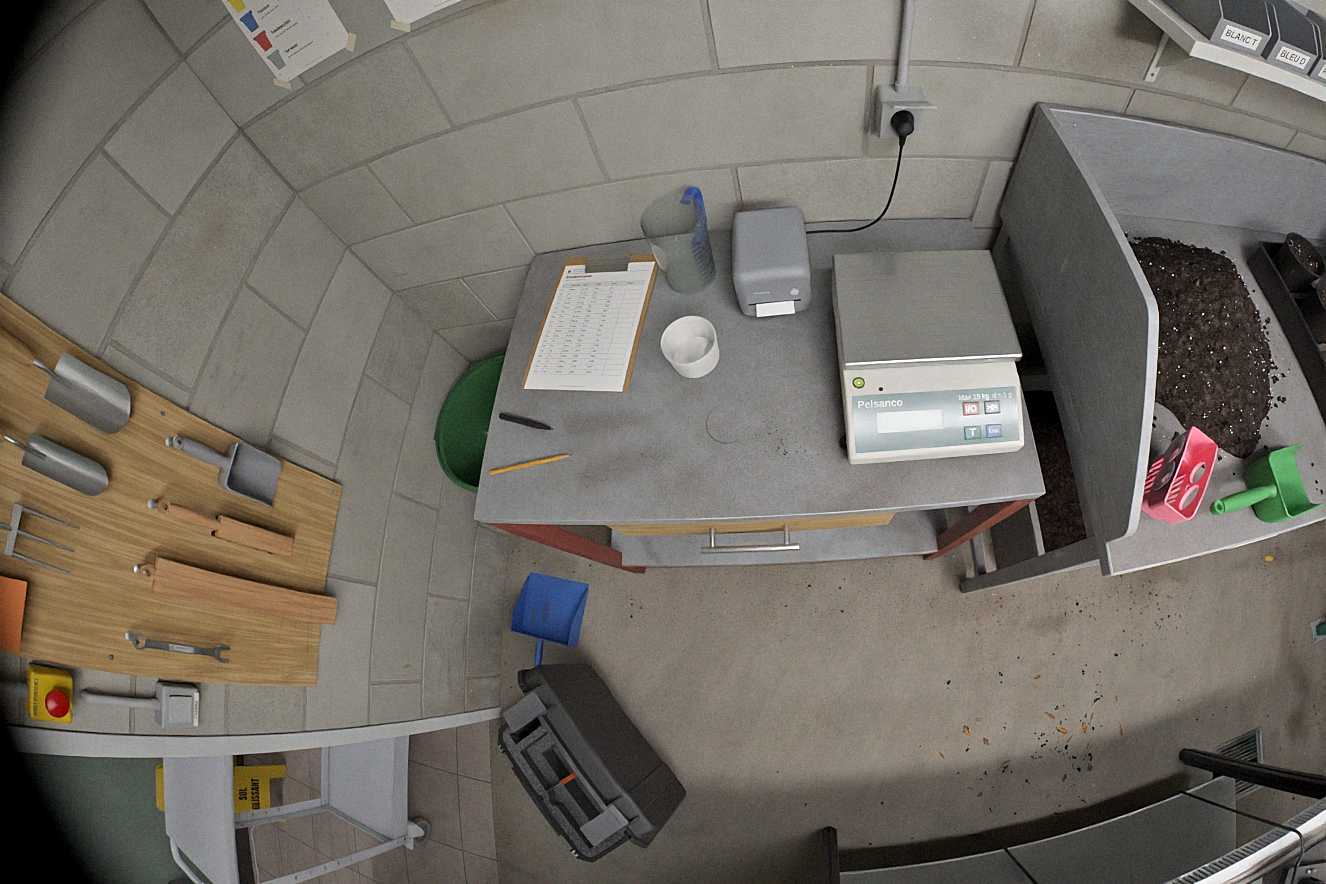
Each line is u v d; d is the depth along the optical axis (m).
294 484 0.704
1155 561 0.624
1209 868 0.485
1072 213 0.676
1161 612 1.361
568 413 0.823
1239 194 0.826
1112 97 0.702
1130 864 0.846
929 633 1.403
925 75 0.699
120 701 0.220
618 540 1.345
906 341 0.725
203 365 0.505
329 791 0.960
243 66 0.415
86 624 0.206
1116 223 0.584
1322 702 1.105
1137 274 0.545
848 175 0.900
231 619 0.491
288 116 0.540
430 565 1.136
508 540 1.555
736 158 0.848
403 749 1.078
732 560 1.314
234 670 0.465
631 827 0.787
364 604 0.862
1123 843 0.880
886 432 0.725
